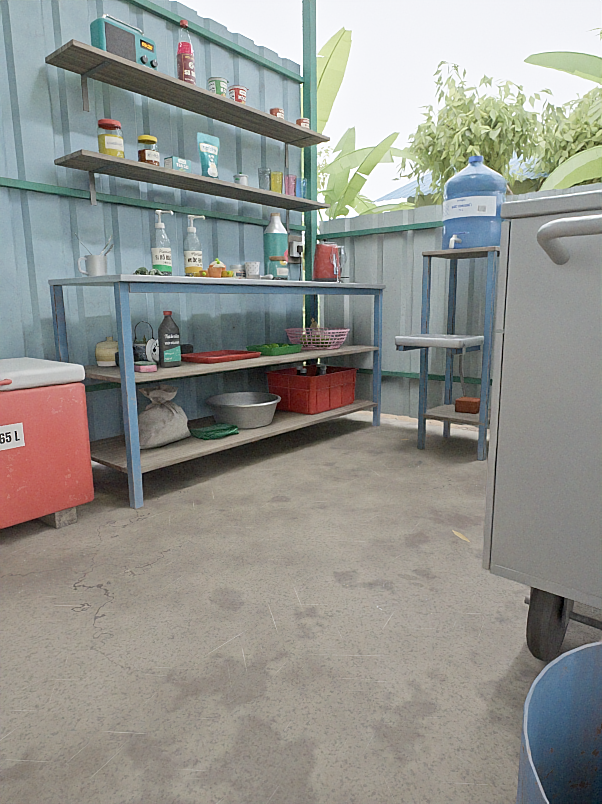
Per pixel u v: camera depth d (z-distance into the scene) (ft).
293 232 10.358
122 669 3.366
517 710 3.003
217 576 4.503
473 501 6.142
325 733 2.853
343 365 10.674
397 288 9.628
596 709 1.491
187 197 8.374
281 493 6.451
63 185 6.951
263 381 10.275
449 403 8.882
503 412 2.913
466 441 8.773
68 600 4.156
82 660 3.455
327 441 8.845
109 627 3.805
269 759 2.694
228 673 3.322
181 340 8.590
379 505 6.045
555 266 2.635
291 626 3.799
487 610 3.976
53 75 6.706
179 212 8.206
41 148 6.625
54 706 3.061
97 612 3.991
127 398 5.753
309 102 9.989
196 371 6.439
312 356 8.136
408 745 2.772
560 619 3.378
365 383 10.390
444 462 7.639
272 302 10.122
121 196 7.412
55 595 4.229
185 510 5.945
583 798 1.542
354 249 10.158
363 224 9.894
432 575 4.490
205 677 3.288
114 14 7.149
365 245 9.932
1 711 3.027
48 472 5.295
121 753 2.737
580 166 15.274
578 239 2.552
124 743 2.799
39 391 5.140
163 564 4.718
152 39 7.616
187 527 5.493
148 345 6.931
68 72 6.774
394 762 2.670
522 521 2.933
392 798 2.477
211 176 7.992
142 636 3.699
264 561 4.757
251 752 2.737
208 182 7.699
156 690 3.181
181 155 8.246
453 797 2.479
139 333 7.982
